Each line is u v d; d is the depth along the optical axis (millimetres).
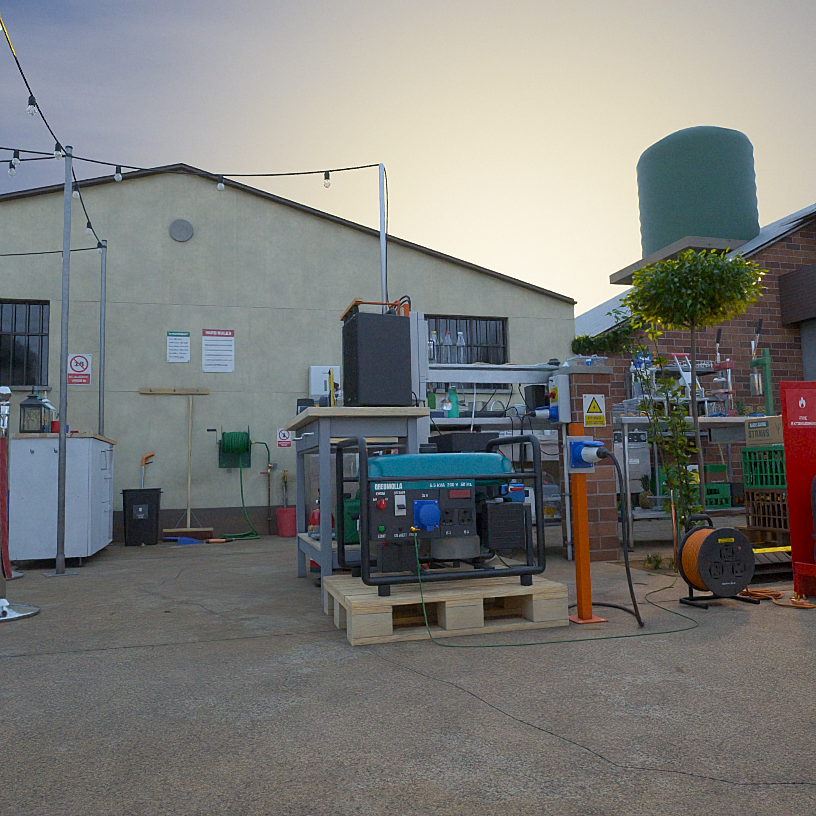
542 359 7570
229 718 1625
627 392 7718
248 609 2954
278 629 2557
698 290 3786
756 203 10875
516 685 1822
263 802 1200
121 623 2722
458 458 2585
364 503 2397
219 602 3134
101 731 1556
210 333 6649
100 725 1594
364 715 1625
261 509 6614
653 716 1566
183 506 6440
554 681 1847
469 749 1410
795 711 1566
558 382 4293
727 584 2759
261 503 6631
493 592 2434
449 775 1291
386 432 3115
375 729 1534
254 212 6876
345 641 2350
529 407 4778
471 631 2399
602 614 2672
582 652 2130
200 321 6638
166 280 6589
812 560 2918
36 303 6330
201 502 6486
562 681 1845
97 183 6473
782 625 2401
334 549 3039
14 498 4412
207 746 1457
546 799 1185
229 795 1229
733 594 2764
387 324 3139
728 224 10473
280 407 6765
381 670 1993
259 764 1360
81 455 4541
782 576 3309
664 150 10916
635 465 7057
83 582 3833
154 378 6477
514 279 7572
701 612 2655
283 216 6950
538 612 2472
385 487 2425
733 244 10259
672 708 1613
